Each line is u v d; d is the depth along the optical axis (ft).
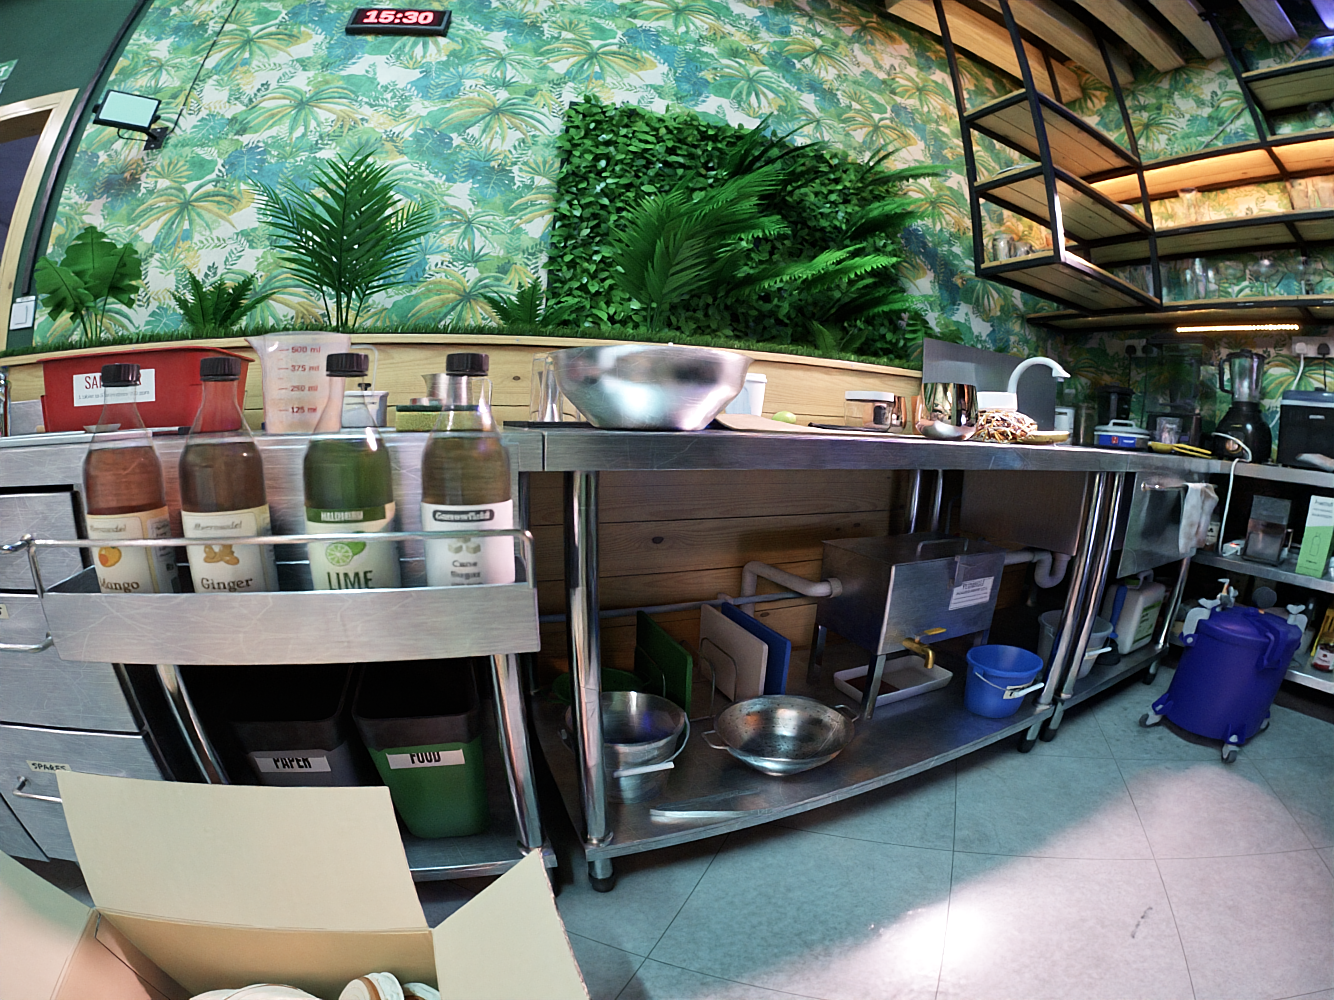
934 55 5.658
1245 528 5.075
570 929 2.014
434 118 3.812
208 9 2.405
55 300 2.321
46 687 1.144
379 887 1.221
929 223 6.043
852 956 1.823
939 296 6.273
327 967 1.096
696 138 4.629
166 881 0.947
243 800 1.190
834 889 2.349
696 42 4.478
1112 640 4.299
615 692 2.983
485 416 1.797
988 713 3.442
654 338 3.909
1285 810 2.106
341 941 1.105
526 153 4.223
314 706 2.689
